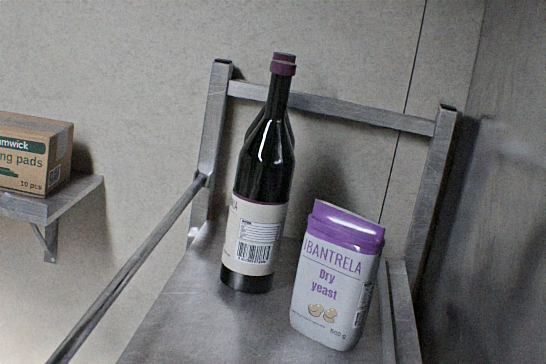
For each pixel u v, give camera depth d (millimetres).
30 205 899
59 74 1085
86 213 1156
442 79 1001
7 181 966
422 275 1102
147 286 1183
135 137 1100
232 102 1059
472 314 735
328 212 735
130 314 1207
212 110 1017
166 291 808
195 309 778
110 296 618
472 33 971
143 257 720
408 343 783
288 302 839
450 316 839
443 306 893
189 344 701
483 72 913
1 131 943
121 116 1092
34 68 1087
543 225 557
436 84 1005
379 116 989
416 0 969
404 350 764
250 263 826
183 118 1079
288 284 890
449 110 966
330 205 737
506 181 706
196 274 870
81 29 1055
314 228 733
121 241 1163
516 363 546
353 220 718
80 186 1054
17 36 1074
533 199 599
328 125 1049
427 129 984
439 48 987
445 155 987
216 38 1031
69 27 1057
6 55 1087
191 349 692
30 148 947
